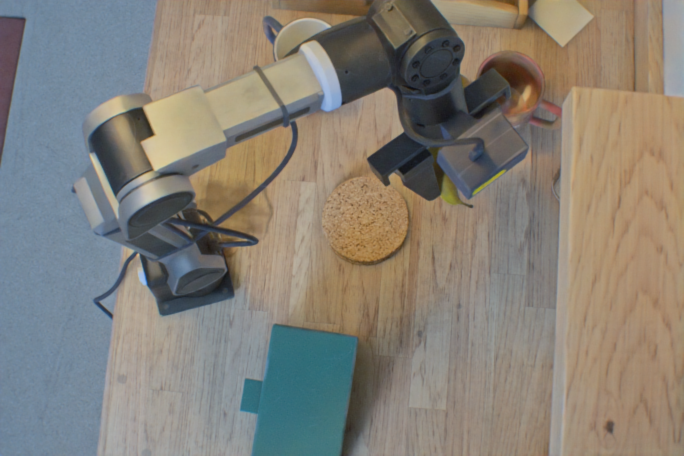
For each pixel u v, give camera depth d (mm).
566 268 797
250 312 1284
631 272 791
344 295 1290
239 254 1301
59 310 2191
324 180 1325
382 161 1038
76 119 2295
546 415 1255
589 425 763
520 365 1270
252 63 1363
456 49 918
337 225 1299
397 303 1287
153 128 868
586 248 796
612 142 817
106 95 2308
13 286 2203
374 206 1305
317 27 1289
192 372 1265
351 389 1262
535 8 1379
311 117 1345
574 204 804
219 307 1285
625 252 795
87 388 2151
